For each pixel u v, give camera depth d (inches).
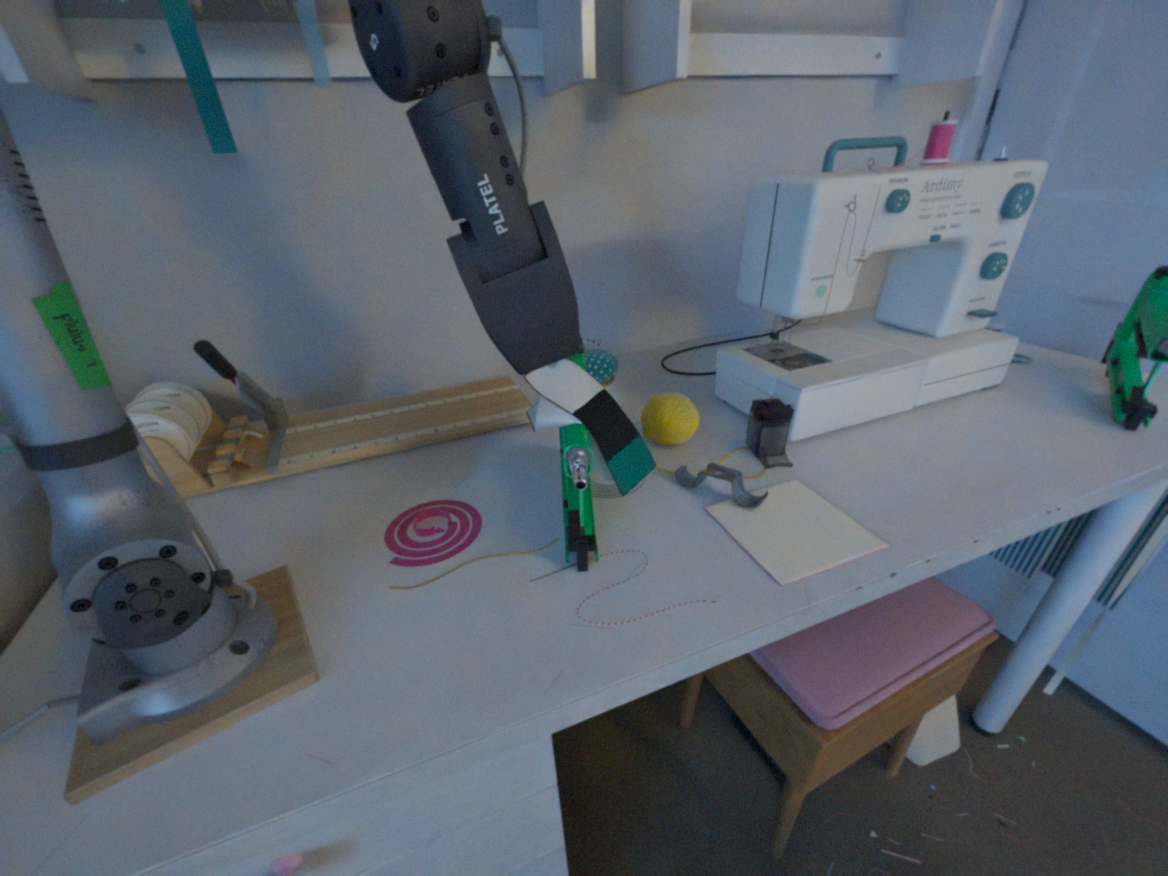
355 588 17.35
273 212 25.61
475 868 16.86
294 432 26.43
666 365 34.28
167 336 26.39
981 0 29.18
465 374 33.37
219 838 10.95
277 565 18.59
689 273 36.04
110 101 21.74
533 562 18.02
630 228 32.89
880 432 24.85
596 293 34.13
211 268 25.74
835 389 23.36
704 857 34.35
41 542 21.06
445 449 25.61
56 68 18.77
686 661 14.38
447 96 13.11
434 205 28.12
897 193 20.88
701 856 34.41
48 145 21.67
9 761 12.68
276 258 26.56
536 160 28.97
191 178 23.86
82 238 23.43
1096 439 23.26
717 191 33.93
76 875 10.50
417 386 32.55
